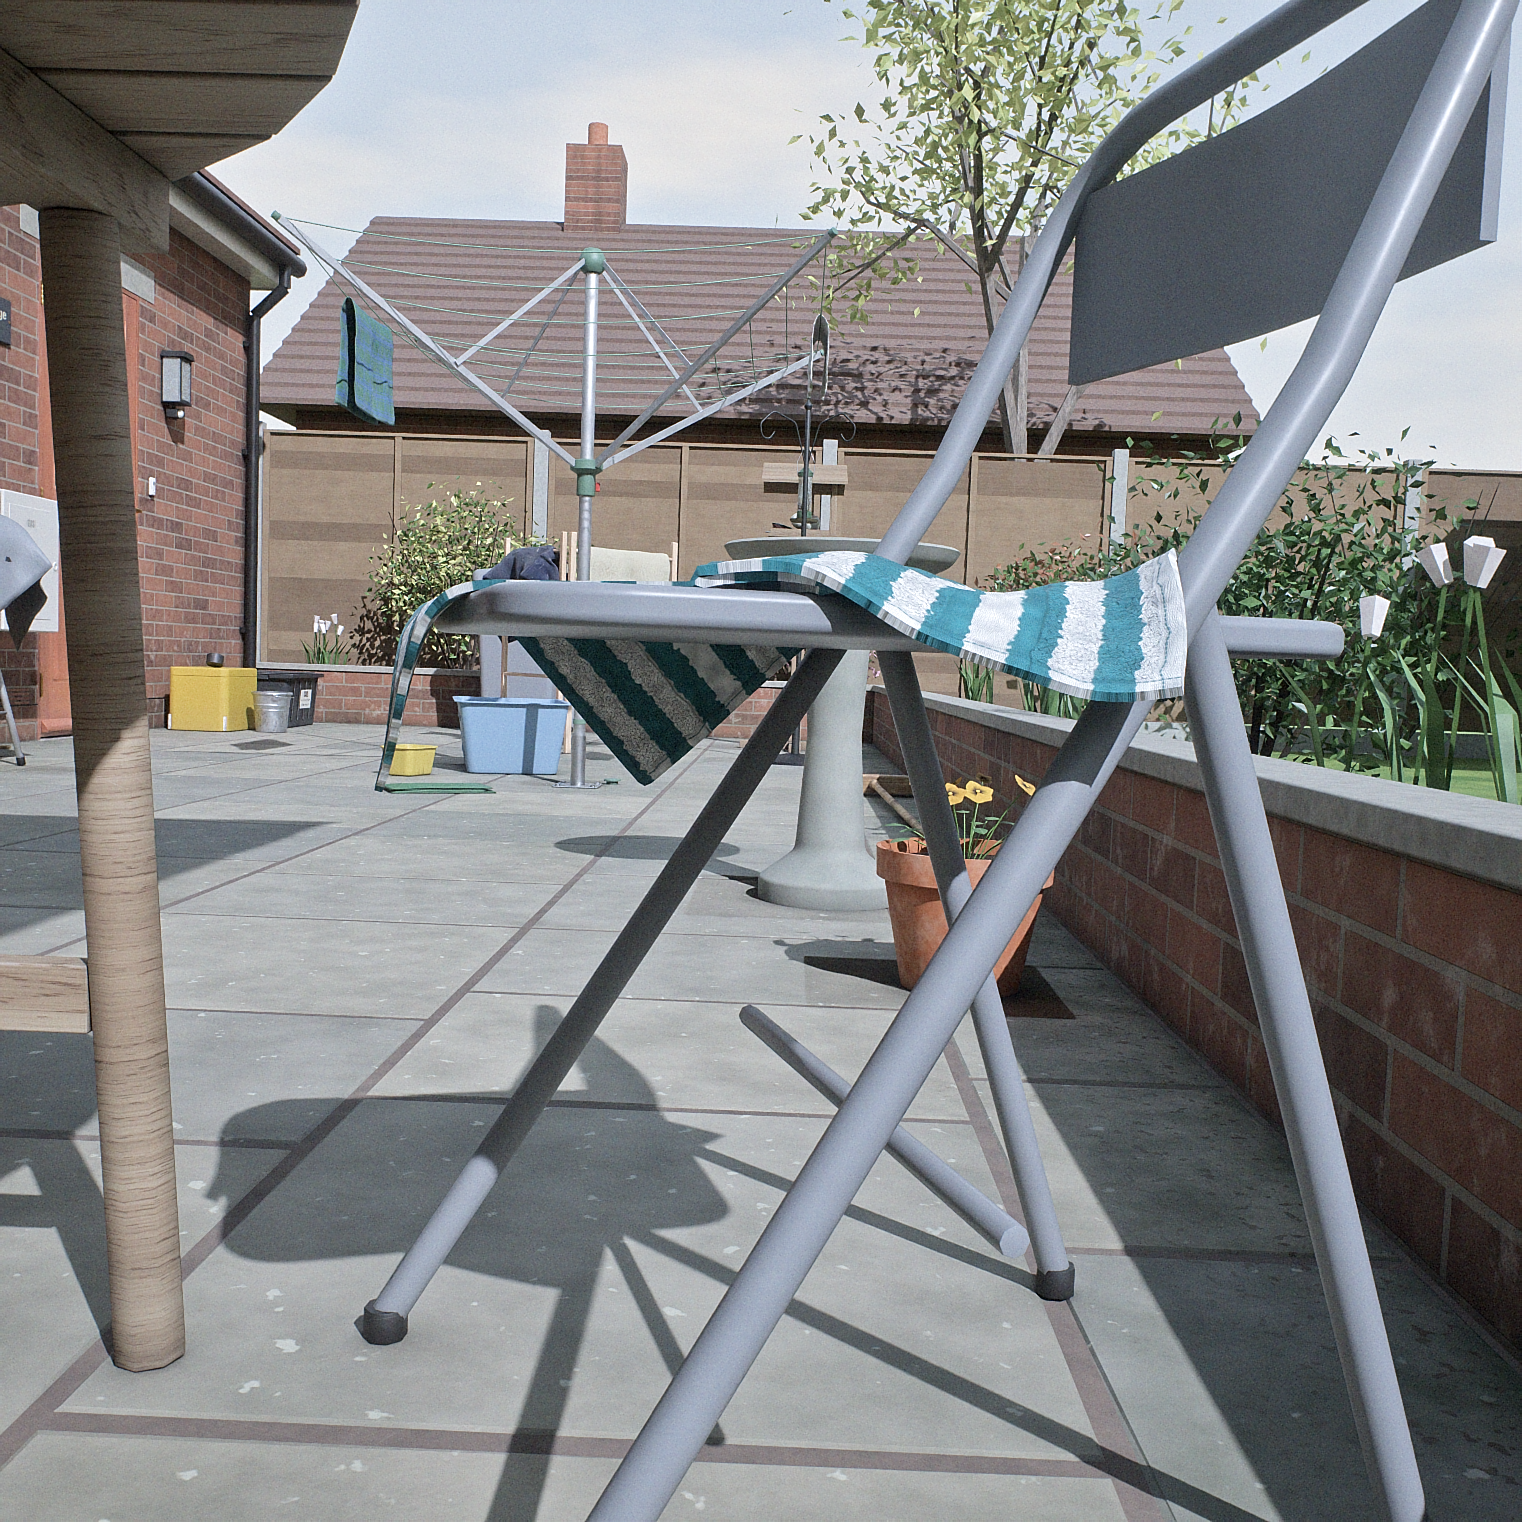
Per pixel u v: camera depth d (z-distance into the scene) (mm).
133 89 718
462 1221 905
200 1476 749
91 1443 776
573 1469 768
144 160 819
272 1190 1149
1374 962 1185
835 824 2617
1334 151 734
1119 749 563
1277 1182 1249
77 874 2650
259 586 9394
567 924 2334
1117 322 917
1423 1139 1084
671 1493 528
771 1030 885
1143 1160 1293
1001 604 559
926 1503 749
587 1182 1189
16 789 4093
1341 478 8373
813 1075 802
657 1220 1114
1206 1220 1155
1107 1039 1722
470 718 5161
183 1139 1262
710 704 930
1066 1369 899
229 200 7231
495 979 1919
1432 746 2022
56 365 780
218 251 7608
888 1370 889
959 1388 870
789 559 547
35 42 666
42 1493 729
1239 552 574
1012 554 9299
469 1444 792
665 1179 1202
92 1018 829
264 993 1795
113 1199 840
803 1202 537
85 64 689
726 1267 1032
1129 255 906
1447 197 644
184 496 7441
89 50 673
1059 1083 1535
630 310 4864
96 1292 956
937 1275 1031
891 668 926
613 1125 1337
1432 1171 1067
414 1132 1297
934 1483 768
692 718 928
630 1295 980
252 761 5388
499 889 2657
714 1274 1019
